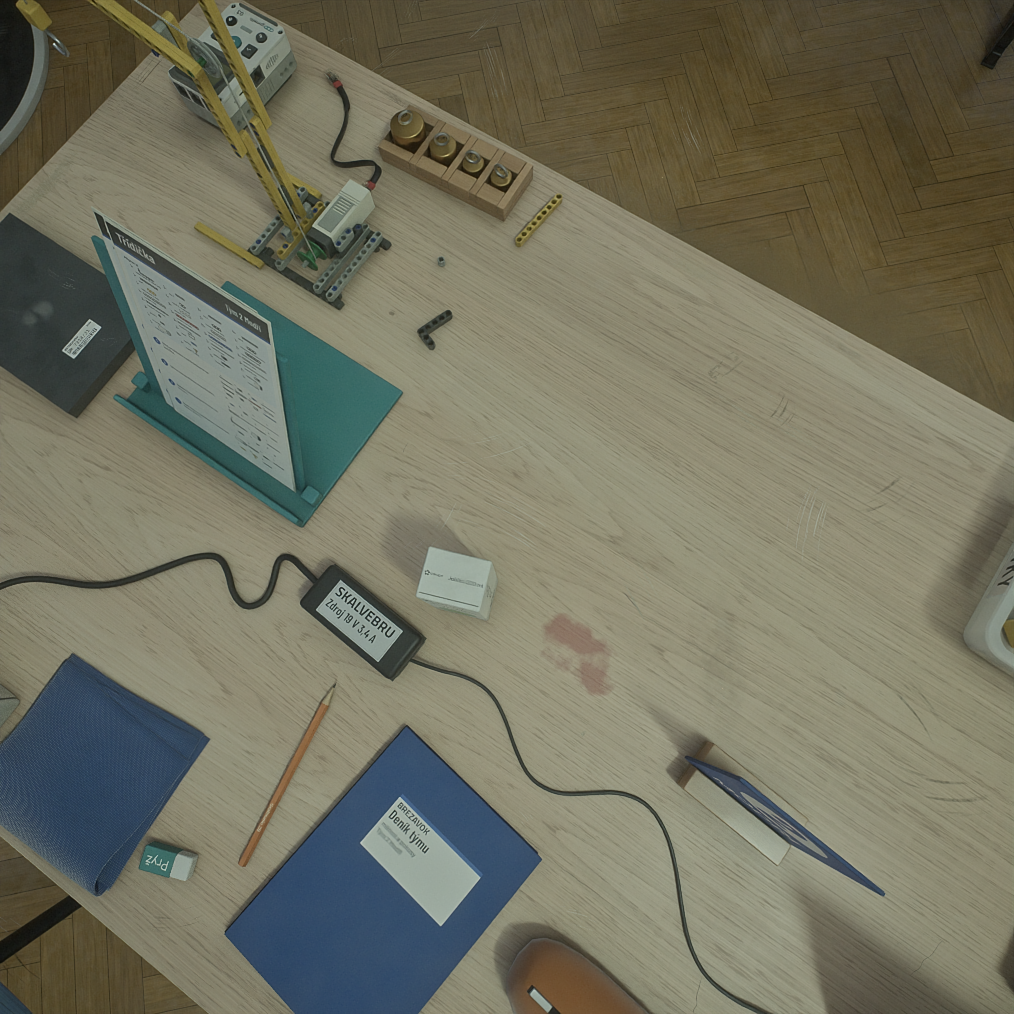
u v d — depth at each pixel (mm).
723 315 639
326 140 697
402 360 636
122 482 614
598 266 654
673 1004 506
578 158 1526
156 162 695
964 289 1425
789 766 543
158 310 498
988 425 606
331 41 1621
